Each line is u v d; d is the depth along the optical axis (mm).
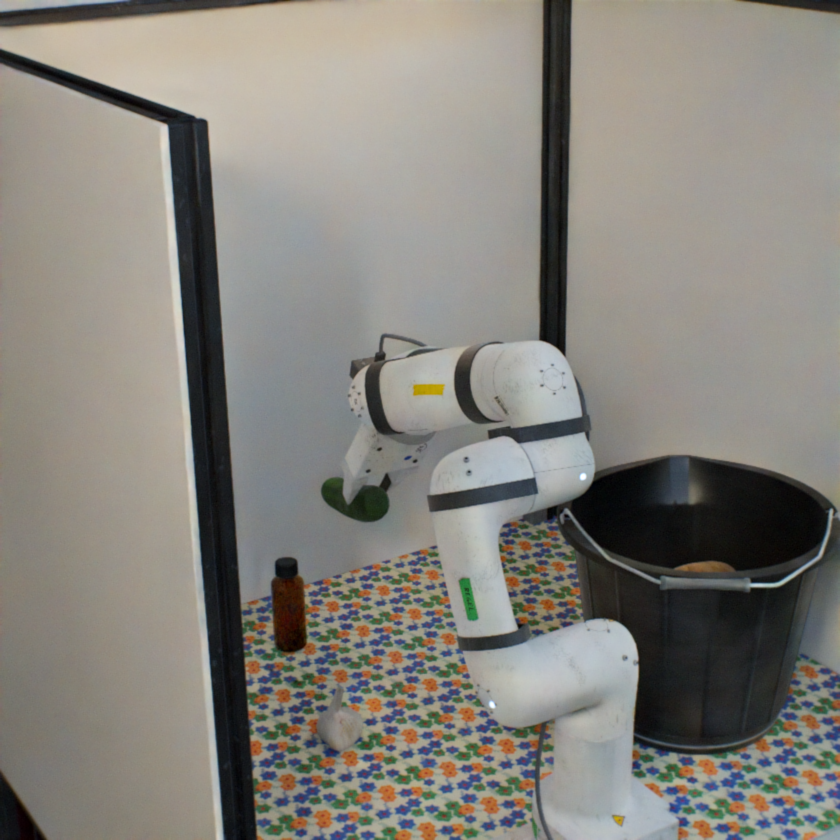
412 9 2045
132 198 1074
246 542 2158
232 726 1198
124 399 1176
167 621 1202
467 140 2158
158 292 1070
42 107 1192
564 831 1555
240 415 2090
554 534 2380
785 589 1725
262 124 1975
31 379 1370
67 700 1499
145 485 1177
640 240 2135
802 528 1880
